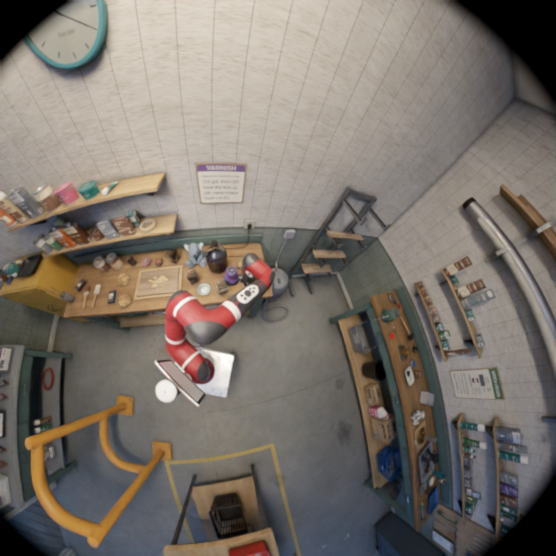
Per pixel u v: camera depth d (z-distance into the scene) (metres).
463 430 0.455
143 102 0.269
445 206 0.747
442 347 0.802
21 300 0.470
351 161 0.691
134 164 0.482
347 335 1.809
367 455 1.210
